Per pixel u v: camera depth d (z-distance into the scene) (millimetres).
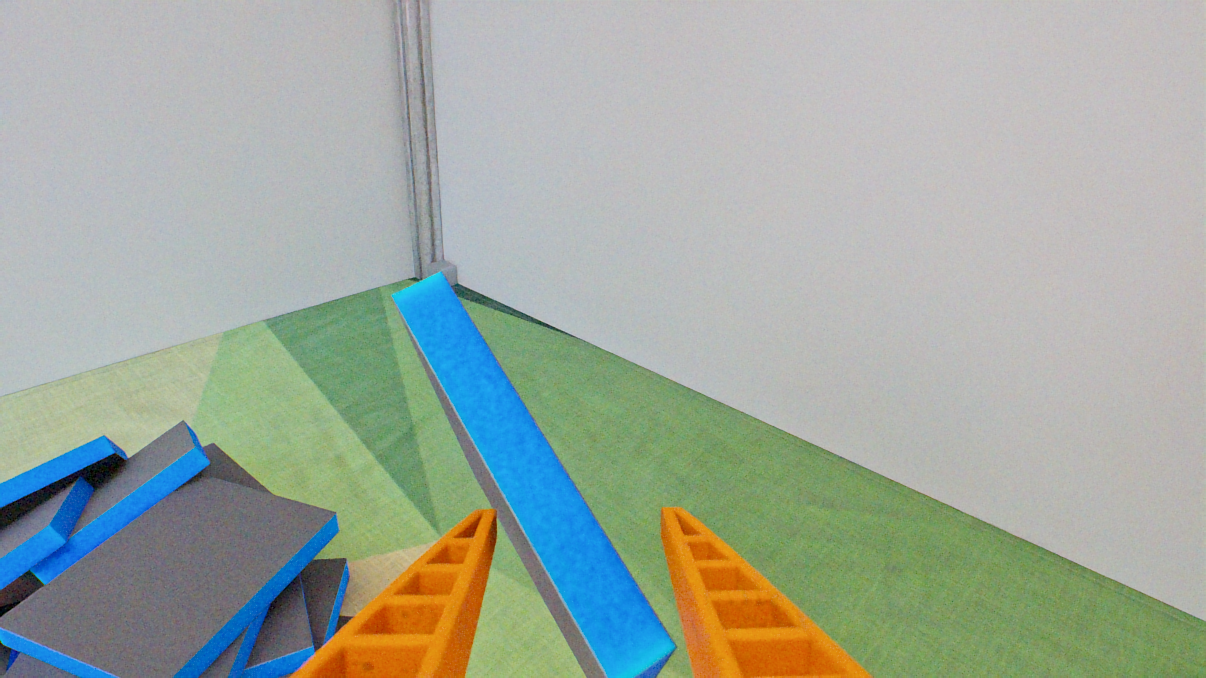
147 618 310
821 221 549
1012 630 437
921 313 517
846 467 590
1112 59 395
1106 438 457
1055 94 419
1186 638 434
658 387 699
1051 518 497
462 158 838
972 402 511
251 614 326
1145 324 423
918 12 457
